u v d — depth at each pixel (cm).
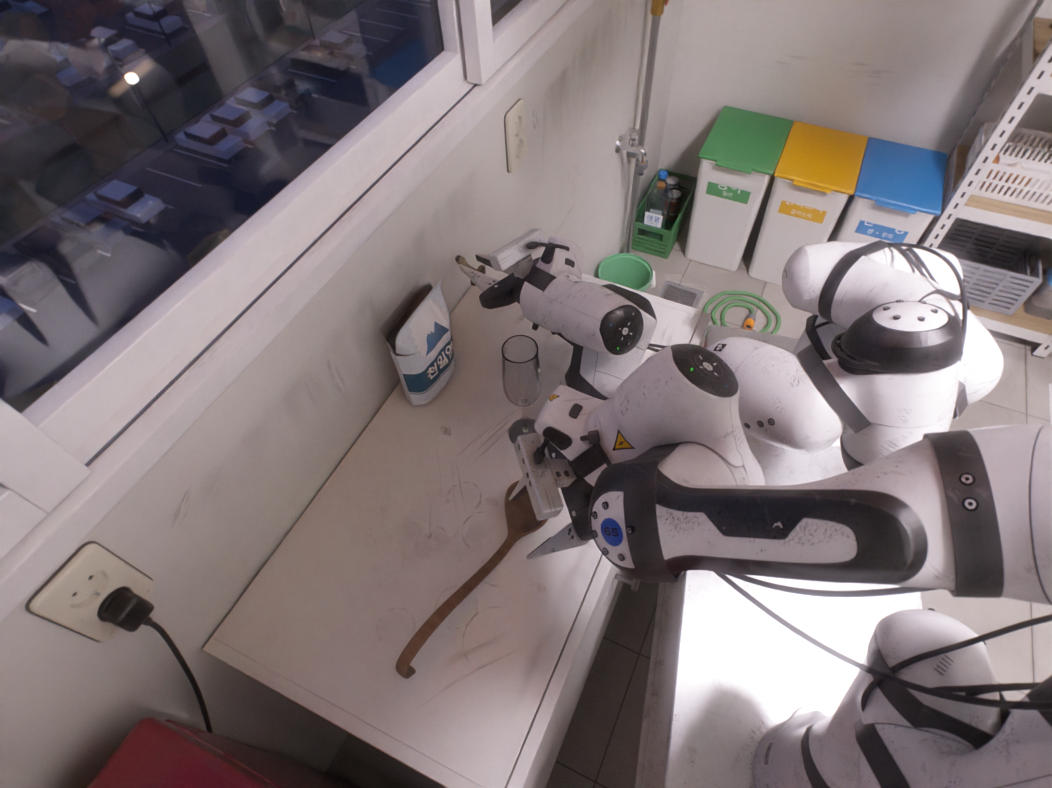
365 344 96.6
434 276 110.0
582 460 62.5
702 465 52.2
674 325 118.0
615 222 220.1
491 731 77.2
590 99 154.3
